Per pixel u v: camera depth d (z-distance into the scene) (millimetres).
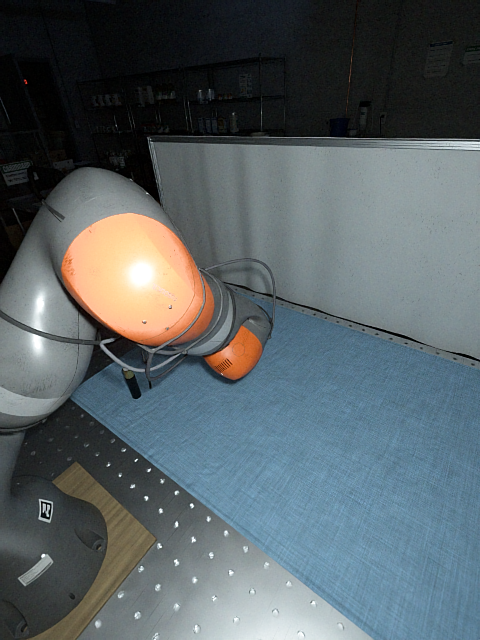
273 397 1002
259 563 654
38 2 4899
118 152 5858
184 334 373
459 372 1037
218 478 803
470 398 952
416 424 892
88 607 607
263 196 1261
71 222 303
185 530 713
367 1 3339
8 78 4447
